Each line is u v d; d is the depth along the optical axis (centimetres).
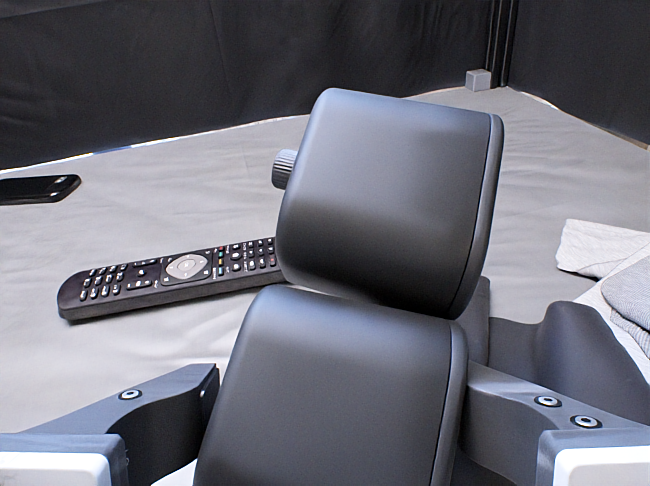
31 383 28.6
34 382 28.7
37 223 46.8
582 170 44.9
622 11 46.7
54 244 42.9
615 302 27.4
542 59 61.2
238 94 63.1
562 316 25.0
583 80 53.9
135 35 55.6
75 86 57.2
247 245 36.0
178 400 11.6
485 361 25.3
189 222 43.8
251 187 48.7
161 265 34.8
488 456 11.5
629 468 6.5
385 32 62.9
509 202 41.2
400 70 66.4
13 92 55.4
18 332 32.8
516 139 52.5
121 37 55.4
